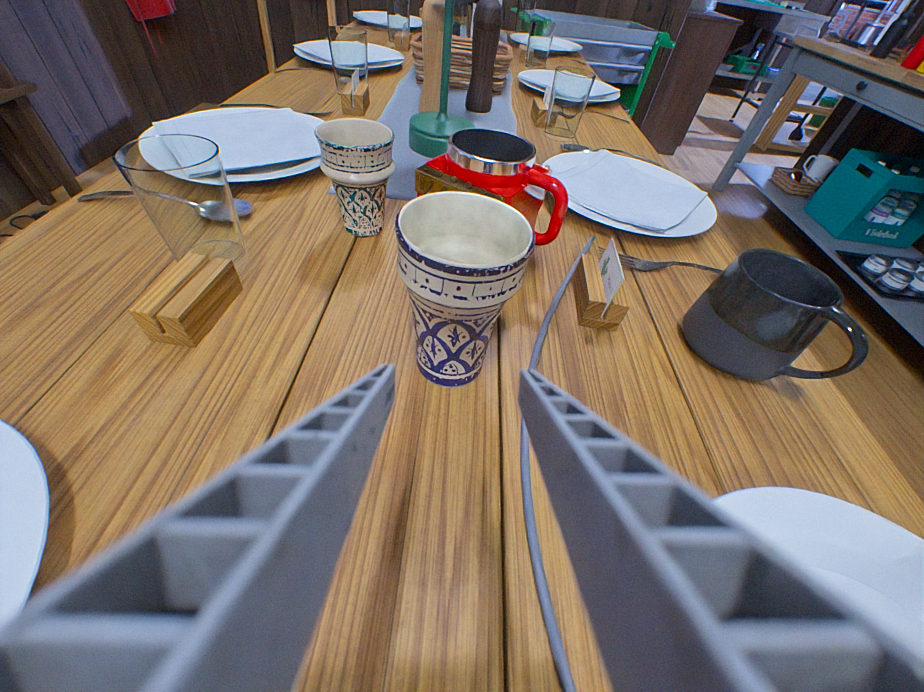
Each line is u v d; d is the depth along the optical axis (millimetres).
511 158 412
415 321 280
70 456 247
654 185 622
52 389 278
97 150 1952
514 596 223
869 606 233
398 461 271
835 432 333
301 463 63
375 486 257
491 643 207
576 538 60
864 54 1756
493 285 226
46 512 204
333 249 431
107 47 1942
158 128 537
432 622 210
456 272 213
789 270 352
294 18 2334
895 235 1856
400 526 242
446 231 284
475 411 306
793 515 256
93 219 419
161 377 295
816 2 4483
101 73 1925
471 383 325
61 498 230
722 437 316
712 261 507
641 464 60
